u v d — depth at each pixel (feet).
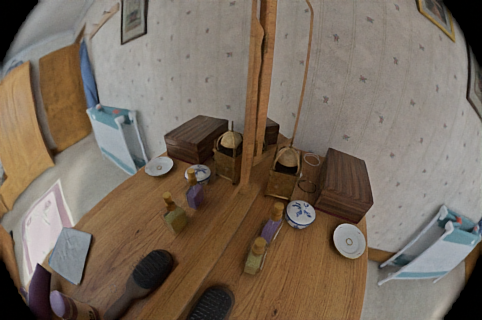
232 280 0.833
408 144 1.431
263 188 1.530
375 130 1.658
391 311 1.265
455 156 0.827
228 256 0.974
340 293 0.688
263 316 0.633
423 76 0.860
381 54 1.120
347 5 0.970
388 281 2.035
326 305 0.639
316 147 2.235
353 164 1.420
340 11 1.075
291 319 0.599
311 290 0.750
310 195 1.466
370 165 1.919
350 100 1.662
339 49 1.389
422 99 1.024
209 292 0.709
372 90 1.436
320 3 1.126
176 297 0.654
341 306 0.604
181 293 0.682
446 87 0.615
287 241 1.077
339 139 2.000
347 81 1.559
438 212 1.313
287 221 1.194
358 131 1.801
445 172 1.065
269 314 0.642
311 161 1.940
